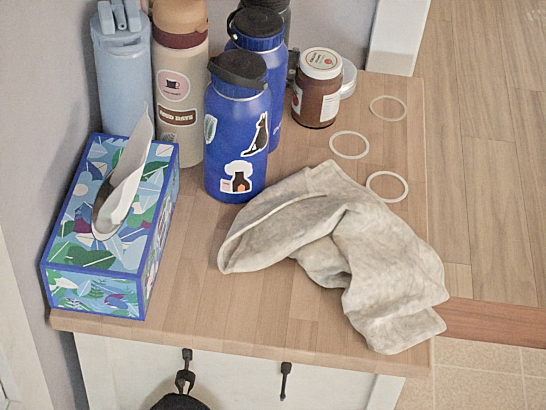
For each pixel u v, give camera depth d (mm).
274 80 1073
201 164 1160
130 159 981
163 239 1035
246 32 1024
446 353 1976
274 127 1145
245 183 1077
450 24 2977
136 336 972
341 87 1194
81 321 964
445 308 2066
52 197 958
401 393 1890
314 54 1179
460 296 2101
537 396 1906
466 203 2339
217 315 981
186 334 960
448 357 1968
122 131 1061
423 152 1210
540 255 2218
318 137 1217
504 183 2407
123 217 966
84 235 942
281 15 1068
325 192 1083
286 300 1004
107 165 1024
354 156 1190
